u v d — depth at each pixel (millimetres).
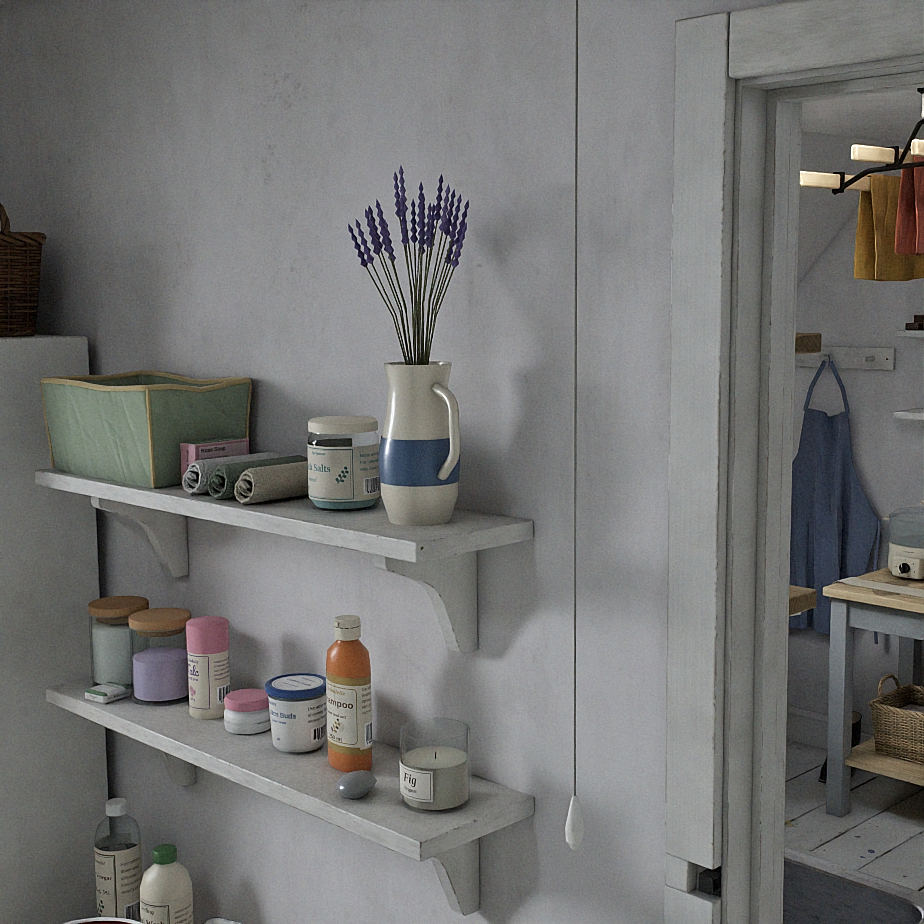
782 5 1219
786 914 2152
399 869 1750
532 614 1536
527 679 1552
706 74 1281
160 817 2157
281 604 1873
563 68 1424
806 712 5310
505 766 1592
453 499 1499
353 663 1617
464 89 1528
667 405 1373
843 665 4531
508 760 1588
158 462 1763
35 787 2128
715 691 1348
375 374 1685
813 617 5221
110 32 2026
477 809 1525
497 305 1526
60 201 2181
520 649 1555
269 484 1623
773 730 1397
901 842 4404
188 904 1979
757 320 1329
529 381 1503
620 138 1381
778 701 1420
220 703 1847
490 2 1487
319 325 1752
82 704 1927
